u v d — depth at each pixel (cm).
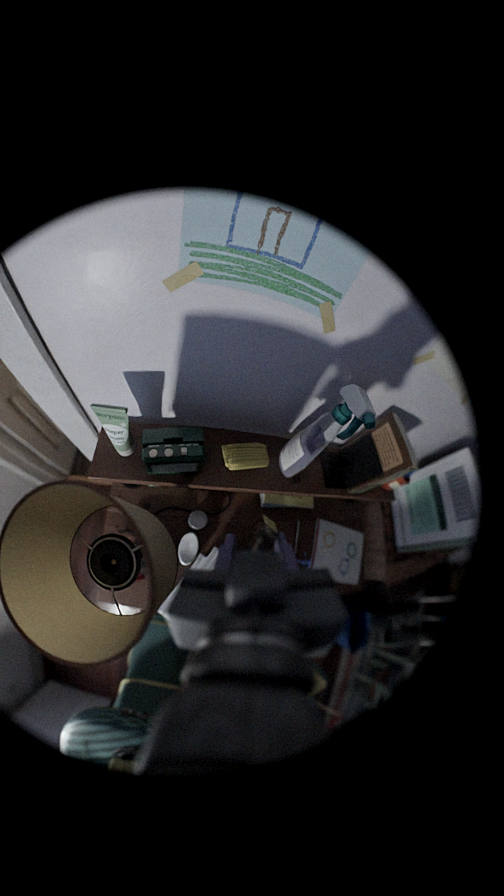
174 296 16.4
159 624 81.0
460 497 18.9
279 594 7.6
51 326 18.0
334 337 17.3
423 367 13.1
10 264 6.9
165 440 30.8
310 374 25.3
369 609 70.2
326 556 50.1
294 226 5.8
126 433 31.5
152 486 56.4
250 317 18.3
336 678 80.3
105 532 51.2
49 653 9.2
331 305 13.0
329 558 49.9
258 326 19.4
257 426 42.8
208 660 5.7
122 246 9.5
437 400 16.5
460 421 16.0
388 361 16.4
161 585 15.0
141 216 6.5
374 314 11.1
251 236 8.1
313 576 9.7
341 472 39.8
